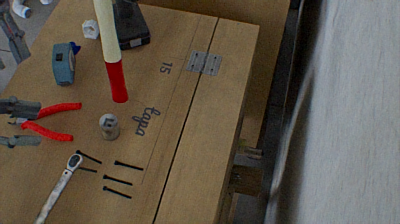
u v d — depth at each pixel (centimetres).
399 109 35.4
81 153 80.8
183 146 83.4
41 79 91.3
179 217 75.1
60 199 75.7
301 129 106.5
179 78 92.9
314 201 66.7
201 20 103.4
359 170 44.3
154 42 98.7
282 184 124.0
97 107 87.7
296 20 224.2
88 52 96.2
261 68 127.2
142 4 106.0
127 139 83.7
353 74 57.6
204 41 99.4
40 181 77.5
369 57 50.0
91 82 91.3
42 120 85.3
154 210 75.5
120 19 96.3
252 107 143.1
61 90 89.8
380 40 46.2
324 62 89.2
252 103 141.4
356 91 53.7
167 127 85.7
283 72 203.1
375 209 35.9
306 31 151.5
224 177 81.9
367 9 55.8
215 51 97.8
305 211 73.0
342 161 53.4
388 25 43.8
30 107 74.5
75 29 100.3
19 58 84.5
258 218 161.2
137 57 95.8
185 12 104.8
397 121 35.3
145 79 92.4
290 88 175.7
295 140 115.1
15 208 74.1
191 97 90.1
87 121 85.6
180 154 82.3
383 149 37.6
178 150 82.8
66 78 88.9
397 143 34.1
